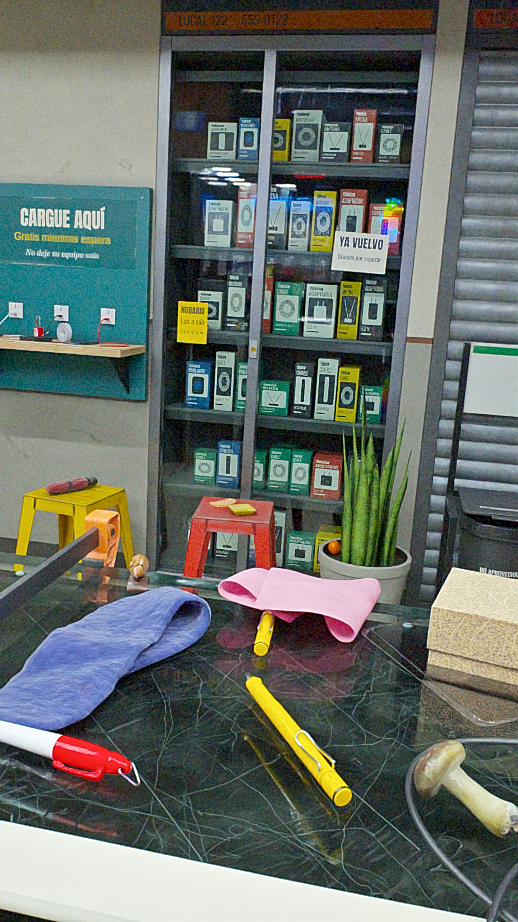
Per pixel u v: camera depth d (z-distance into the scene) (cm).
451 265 273.1
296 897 32.5
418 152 267.6
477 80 261.7
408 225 273.3
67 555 63.5
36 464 323.5
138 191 286.7
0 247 302.5
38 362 309.4
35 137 294.5
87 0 279.9
